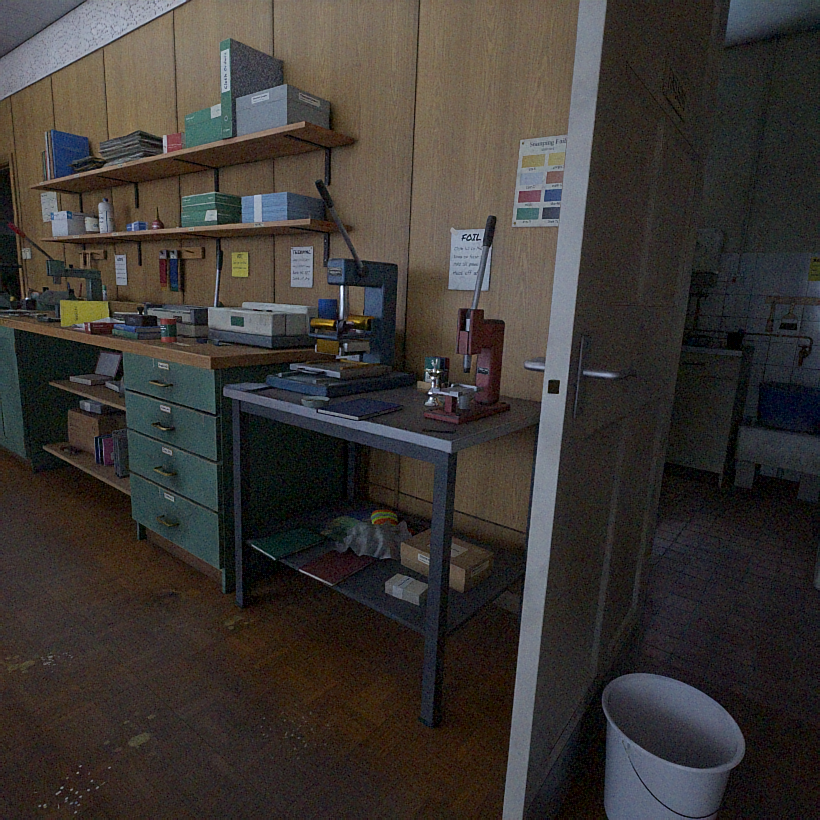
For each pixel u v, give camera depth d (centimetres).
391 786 128.5
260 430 205.7
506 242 186.2
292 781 128.7
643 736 132.7
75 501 284.7
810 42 337.2
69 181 337.6
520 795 101.2
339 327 178.6
